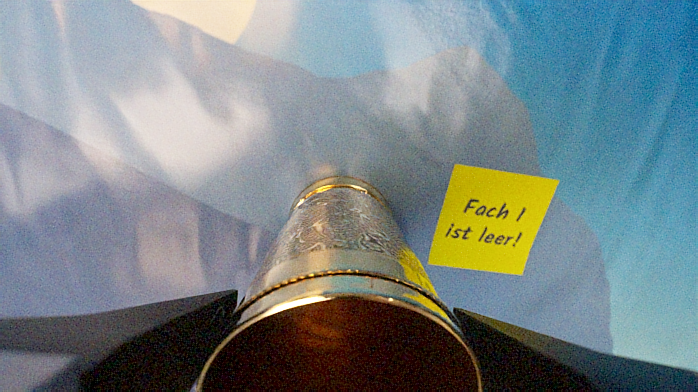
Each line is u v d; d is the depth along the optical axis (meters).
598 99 0.168
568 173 0.184
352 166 0.175
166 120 0.161
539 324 0.228
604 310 0.226
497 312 0.221
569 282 0.215
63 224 0.179
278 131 0.166
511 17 0.151
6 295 0.195
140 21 0.144
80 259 0.188
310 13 0.146
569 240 0.201
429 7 0.147
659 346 0.243
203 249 0.190
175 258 0.191
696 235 0.205
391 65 0.156
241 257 0.194
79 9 0.141
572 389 0.050
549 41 0.156
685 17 0.155
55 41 0.145
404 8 0.147
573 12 0.151
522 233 0.197
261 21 0.146
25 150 0.163
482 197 0.186
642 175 0.187
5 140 0.160
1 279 0.191
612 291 0.220
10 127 0.158
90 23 0.143
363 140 0.170
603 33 0.156
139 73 0.152
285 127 0.165
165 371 0.058
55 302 0.199
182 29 0.146
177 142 0.165
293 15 0.146
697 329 0.238
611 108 0.170
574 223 0.197
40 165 0.166
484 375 0.078
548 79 0.163
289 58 0.153
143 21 0.144
